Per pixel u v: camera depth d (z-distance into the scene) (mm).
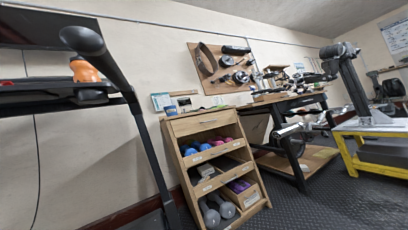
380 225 537
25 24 672
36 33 684
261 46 1753
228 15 1589
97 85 403
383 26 2384
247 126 1348
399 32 2255
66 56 819
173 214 614
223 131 955
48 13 723
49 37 703
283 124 778
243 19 1704
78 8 904
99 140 803
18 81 518
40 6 801
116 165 813
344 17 2182
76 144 754
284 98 830
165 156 947
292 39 2181
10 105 429
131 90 485
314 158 1024
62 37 143
